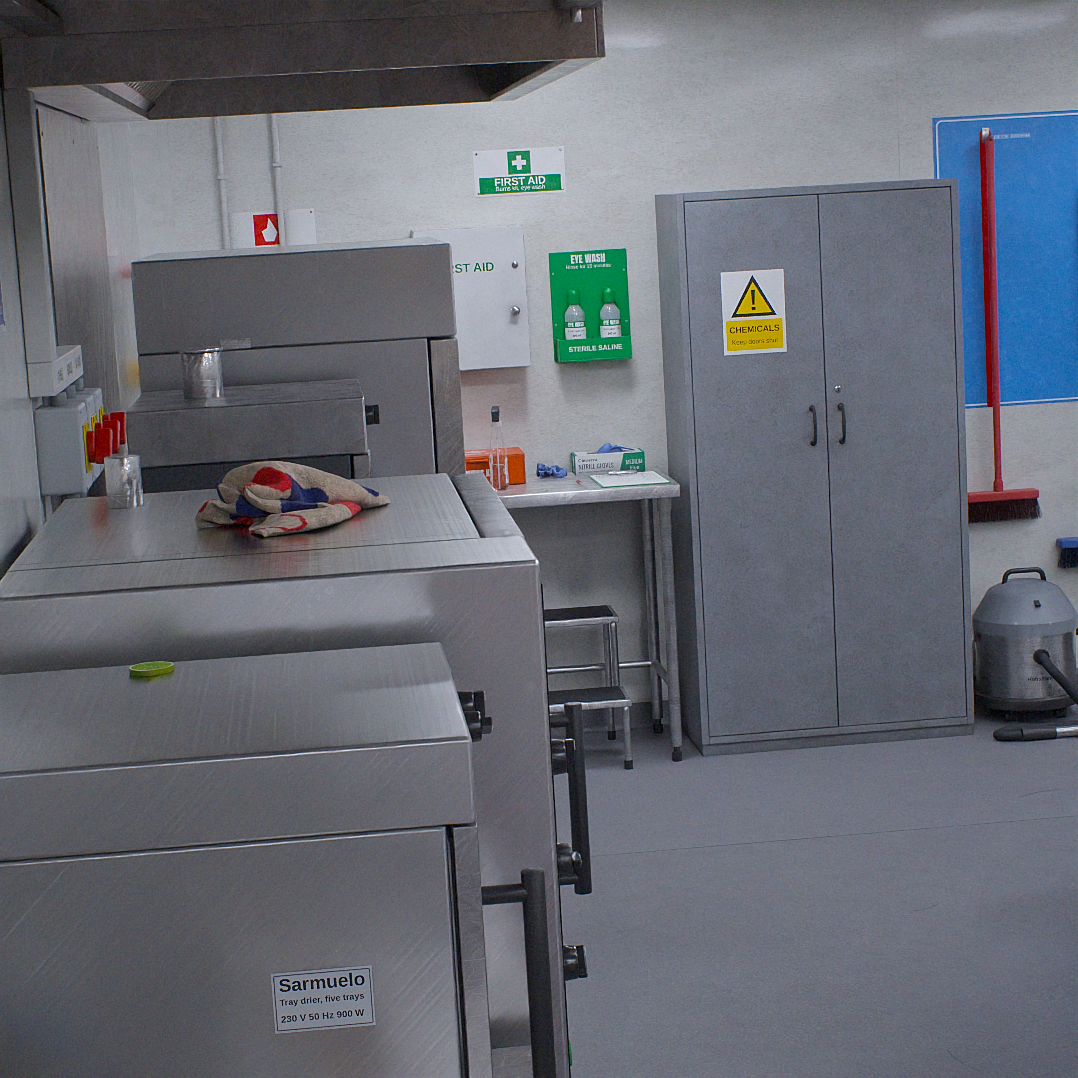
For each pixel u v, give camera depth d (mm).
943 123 7873
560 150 7758
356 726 2160
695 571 7520
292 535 2917
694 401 7441
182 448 4498
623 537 7970
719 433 7463
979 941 5659
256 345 5059
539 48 3442
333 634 2605
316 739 2117
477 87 4936
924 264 7451
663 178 7809
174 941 2094
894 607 7602
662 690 8060
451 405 5124
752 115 7808
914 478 7547
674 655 7519
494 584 2615
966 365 7999
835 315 7446
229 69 3402
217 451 4506
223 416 4497
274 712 2239
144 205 7655
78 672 2489
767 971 5533
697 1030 5176
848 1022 5172
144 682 2416
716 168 7822
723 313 7408
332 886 2101
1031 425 8055
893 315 7464
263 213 7693
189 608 2585
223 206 7658
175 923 2092
